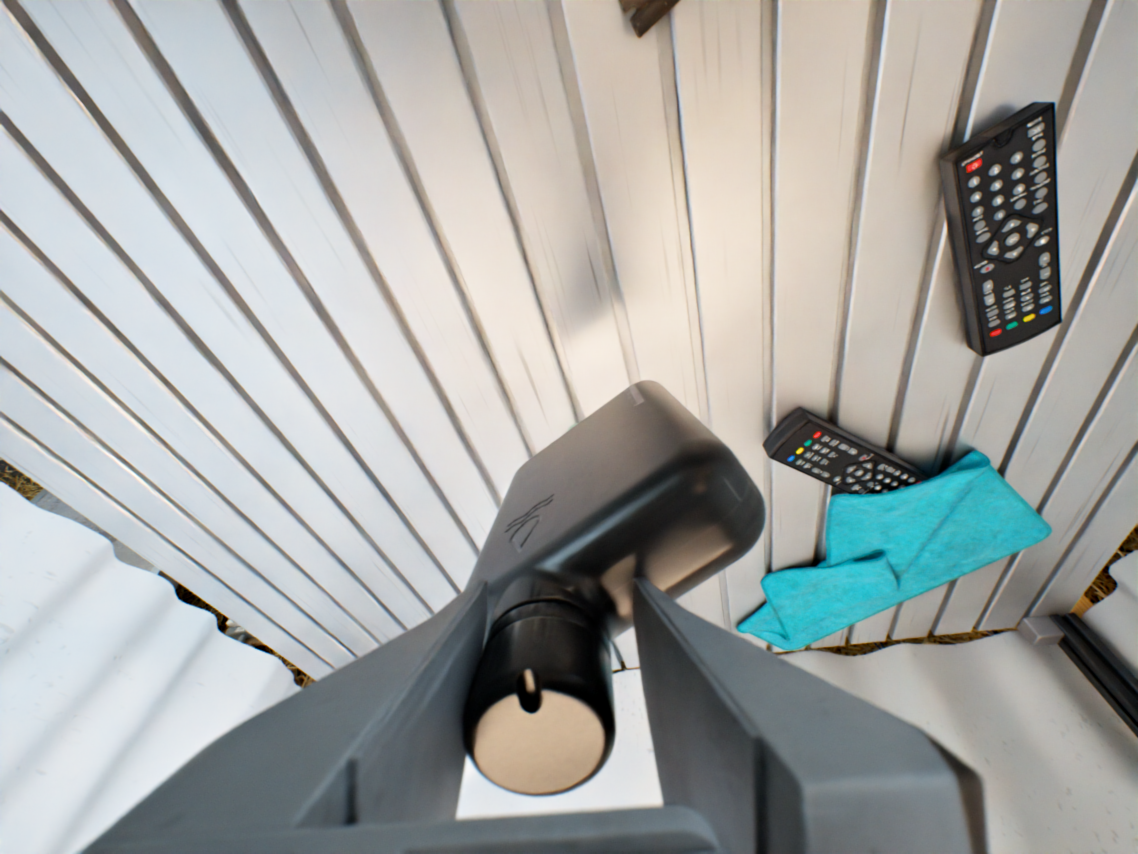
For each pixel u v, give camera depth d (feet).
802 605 1.885
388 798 0.193
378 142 0.896
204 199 0.961
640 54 0.813
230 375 1.255
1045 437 1.355
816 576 1.734
